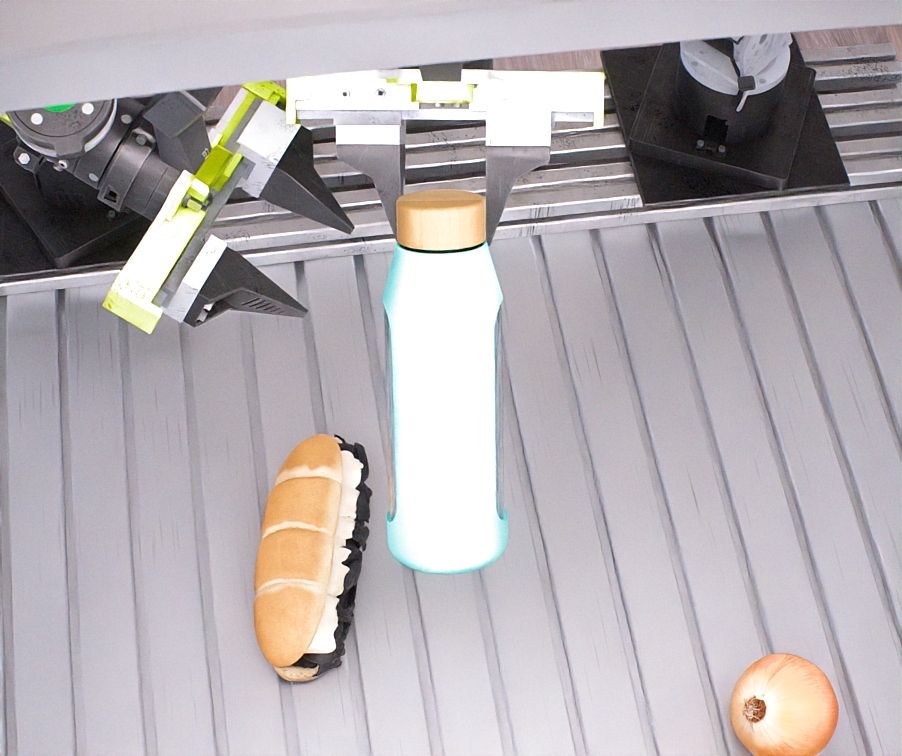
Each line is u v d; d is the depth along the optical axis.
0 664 1.291
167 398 1.429
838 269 1.532
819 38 2.726
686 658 1.305
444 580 1.339
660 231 1.537
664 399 1.437
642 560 1.352
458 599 1.330
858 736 1.282
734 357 1.462
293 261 1.508
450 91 1.002
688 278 1.508
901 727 1.274
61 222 1.453
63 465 1.405
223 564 1.343
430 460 1.028
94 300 1.484
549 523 1.369
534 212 1.504
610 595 1.334
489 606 1.328
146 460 1.395
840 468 1.402
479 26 0.323
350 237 1.493
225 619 1.317
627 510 1.377
